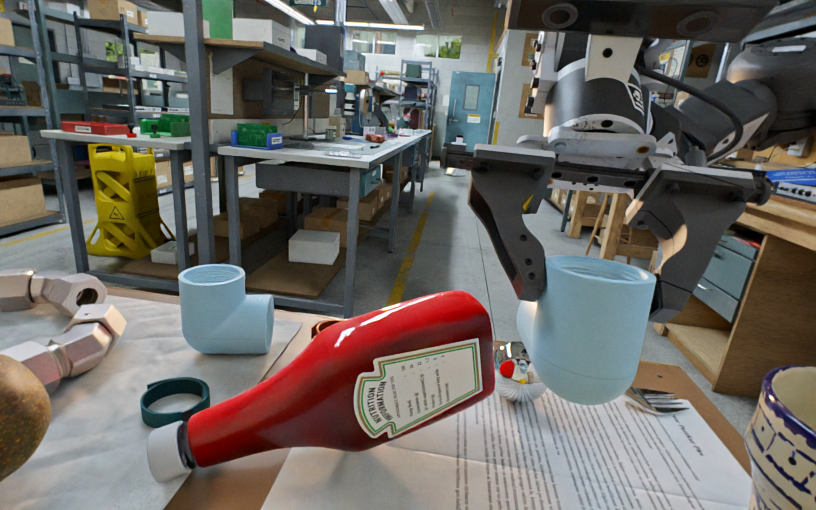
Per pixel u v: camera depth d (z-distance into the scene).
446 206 5.401
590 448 0.289
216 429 0.233
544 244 4.051
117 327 0.345
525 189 0.224
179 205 2.035
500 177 0.229
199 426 0.233
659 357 2.176
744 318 1.802
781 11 4.407
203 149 1.911
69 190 2.096
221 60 1.907
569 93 0.247
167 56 10.669
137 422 0.279
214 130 1.952
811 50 0.453
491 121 8.930
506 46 7.459
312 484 0.244
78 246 2.183
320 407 0.239
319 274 2.394
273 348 0.375
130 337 0.374
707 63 7.068
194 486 0.238
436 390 0.262
